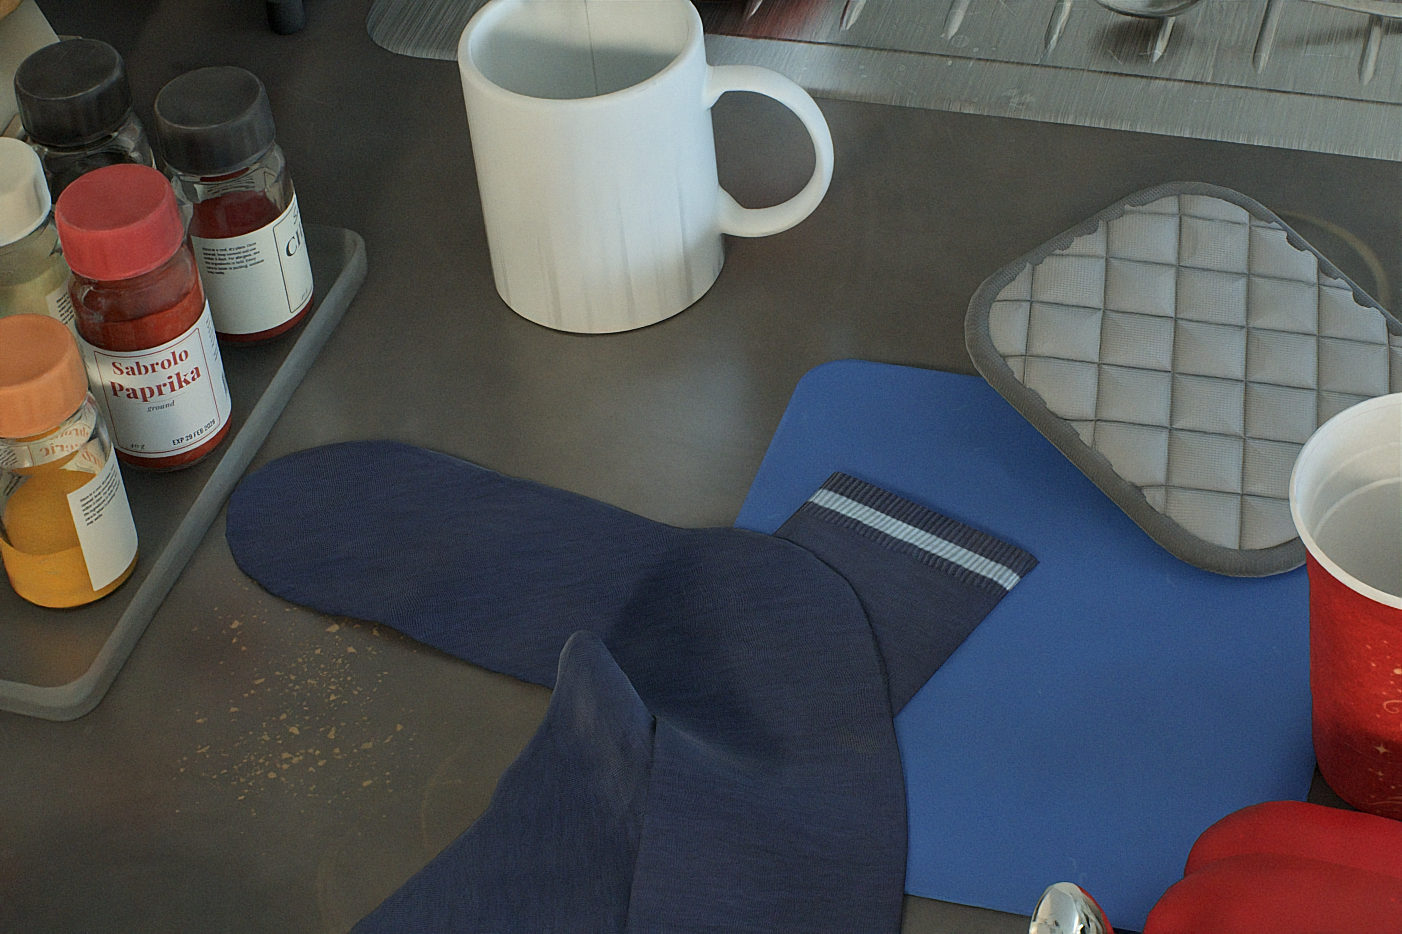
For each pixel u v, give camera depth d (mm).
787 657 978
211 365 1057
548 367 1101
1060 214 1139
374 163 1198
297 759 973
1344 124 1162
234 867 943
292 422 1091
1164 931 814
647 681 977
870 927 902
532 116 1055
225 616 1023
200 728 987
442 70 1239
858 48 1223
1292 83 1197
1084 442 1014
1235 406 1023
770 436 1065
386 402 1095
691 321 1113
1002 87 1196
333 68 1247
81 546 1006
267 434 1088
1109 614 986
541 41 1120
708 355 1098
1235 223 1075
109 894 939
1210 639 974
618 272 1094
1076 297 1051
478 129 1079
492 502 1048
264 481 1063
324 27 1269
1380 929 804
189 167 1067
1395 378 1033
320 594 1023
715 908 907
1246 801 925
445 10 1267
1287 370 1033
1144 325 1044
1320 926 803
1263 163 1152
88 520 1002
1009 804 932
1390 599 831
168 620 1024
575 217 1079
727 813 914
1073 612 988
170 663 1009
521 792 952
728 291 1123
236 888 937
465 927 913
